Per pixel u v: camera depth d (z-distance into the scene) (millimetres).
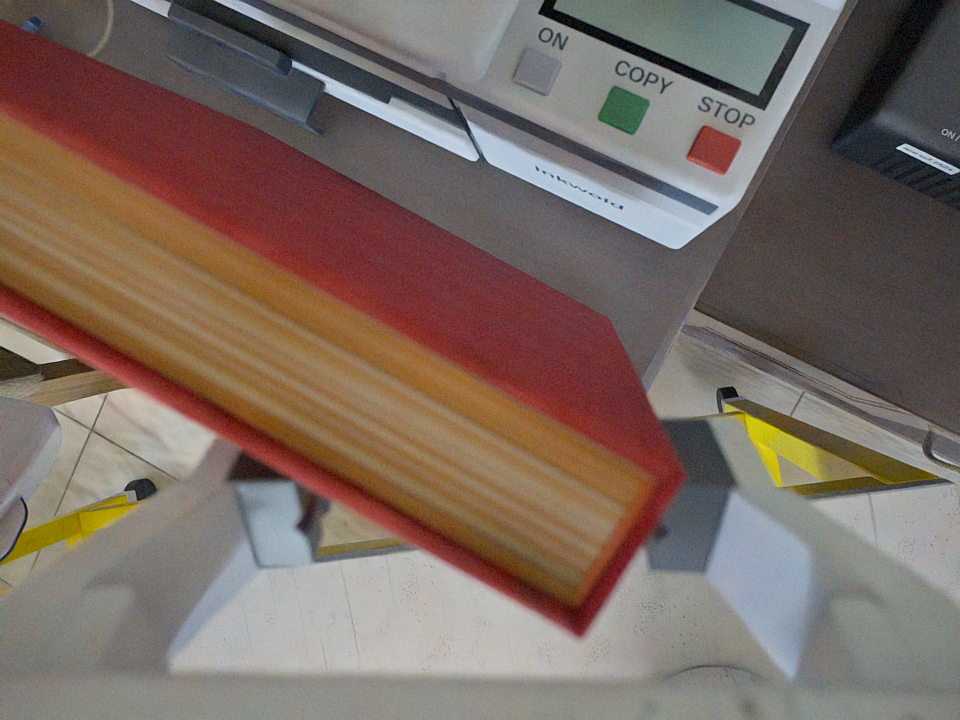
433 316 81
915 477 474
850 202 526
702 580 479
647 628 487
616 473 73
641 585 487
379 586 522
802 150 531
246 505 83
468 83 241
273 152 200
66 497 1292
